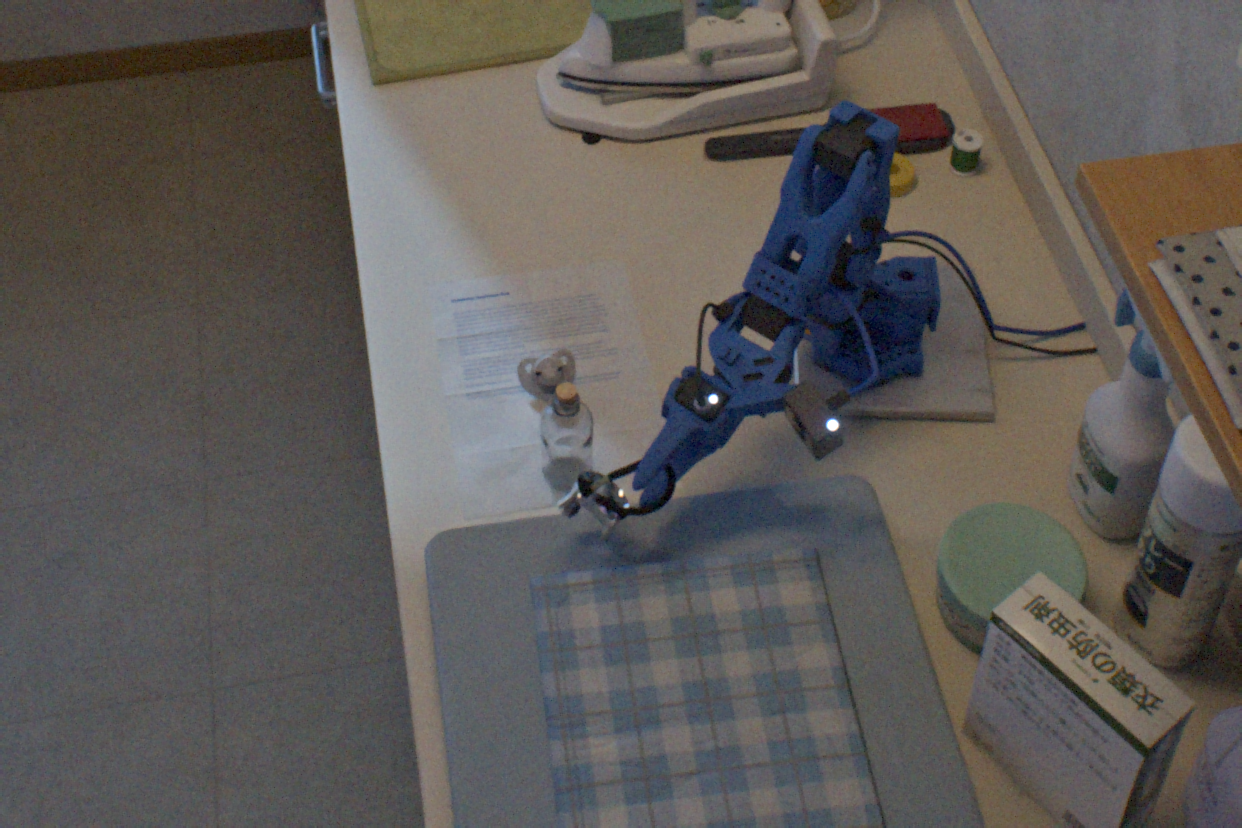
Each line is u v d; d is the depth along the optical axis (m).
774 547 1.399
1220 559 1.266
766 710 1.302
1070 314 1.595
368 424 2.565
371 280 1.622
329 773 2.207
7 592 2.380
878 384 1.526
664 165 1.721
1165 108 1.415
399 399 1.530
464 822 1.249
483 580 1.379
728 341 1.393
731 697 1.309
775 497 1.431
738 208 1.683
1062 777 1.246
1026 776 1.282
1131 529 1.423
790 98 1.748
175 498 2.480
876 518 1.418
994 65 1.744
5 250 2.794
